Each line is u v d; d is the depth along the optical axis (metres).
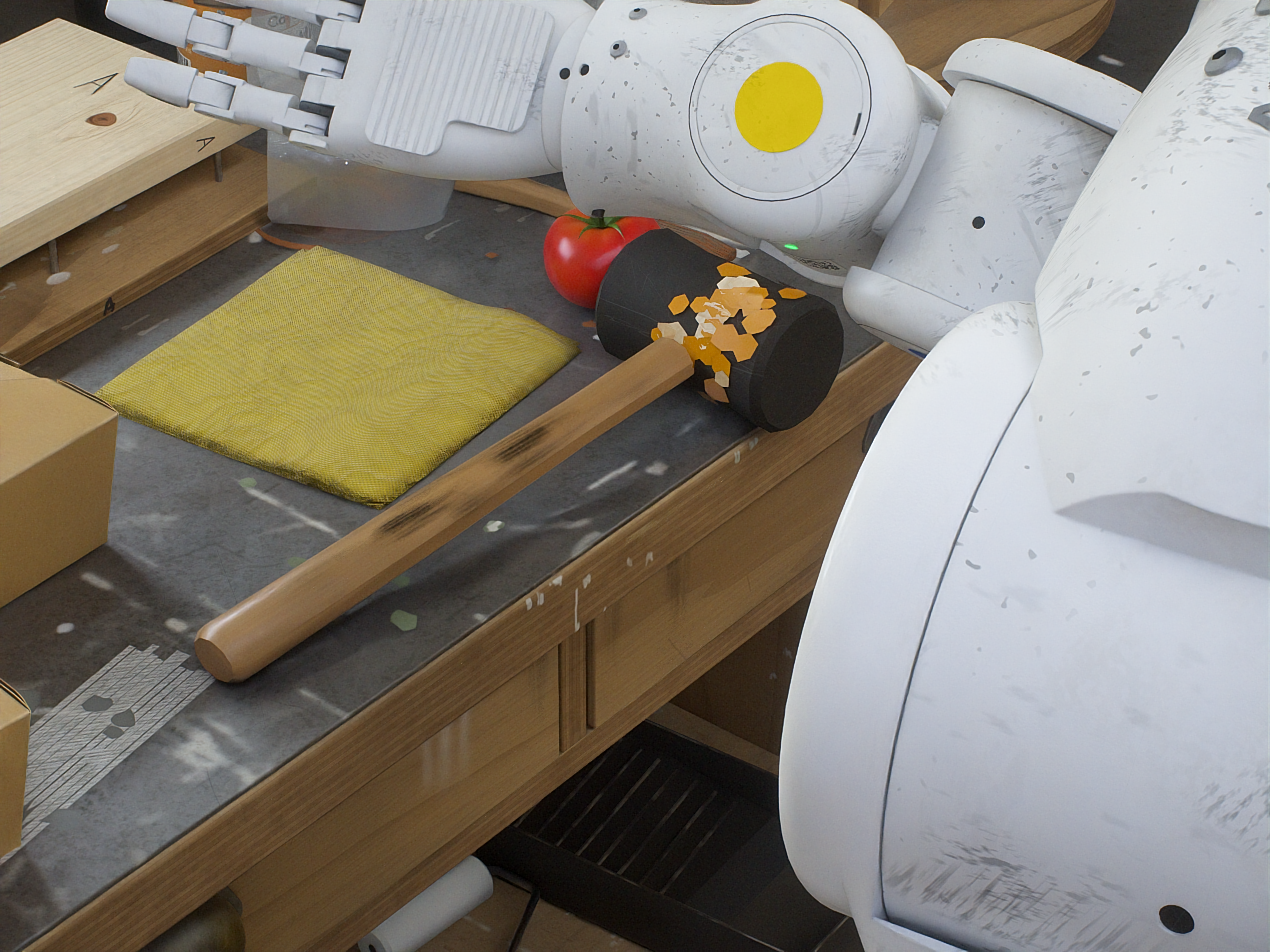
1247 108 0.437
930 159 0.983
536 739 1.484
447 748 1.426
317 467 1.394
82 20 1.757
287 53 1.088
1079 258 0.440
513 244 1.572
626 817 2.180
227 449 1.415
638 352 1.416
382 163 1.072
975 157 0.966
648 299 1.431
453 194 1.615
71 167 1.524
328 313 1.508
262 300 1.518
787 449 1.460
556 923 2.138
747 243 1.050
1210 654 0.408
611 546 1.367
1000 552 0.419
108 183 1.522
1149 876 0.414
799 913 2.142
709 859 2.157
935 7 1.695
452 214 1.598
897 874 0.436
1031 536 0.419
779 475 1.462
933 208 0.971
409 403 1.435
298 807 1.251
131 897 1.185
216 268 1.552
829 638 0.426
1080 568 0.416
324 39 1.086
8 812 1.176
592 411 1.382
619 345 1.450
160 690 1.272
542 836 2.157
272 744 1.243
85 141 1.546
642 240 1.447
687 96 0.989
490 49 1.052
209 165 1.615
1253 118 0.434
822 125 0.970
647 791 2.203
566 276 1.493
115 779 1.225
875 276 0.971
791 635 2.224
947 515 0.423
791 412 1.422
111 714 1.257
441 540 1.327
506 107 1.046
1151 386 0.415
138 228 1.560
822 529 1.635
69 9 1.794
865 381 1.496
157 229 1.560
